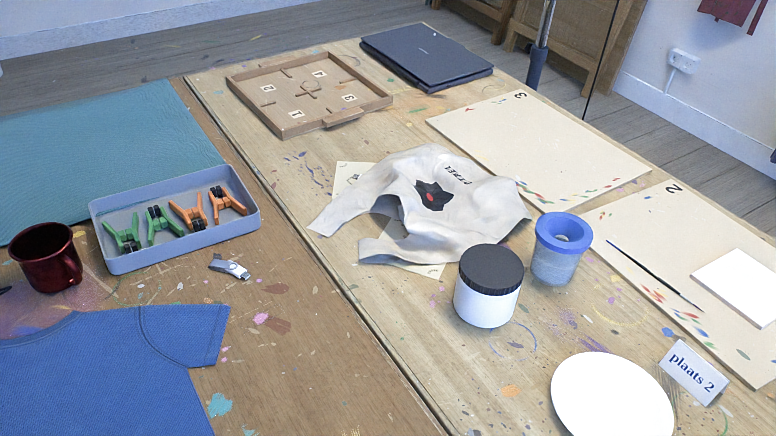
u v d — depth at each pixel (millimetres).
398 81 1472
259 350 836
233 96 1385
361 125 1307
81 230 1013
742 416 783
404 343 855
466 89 1453
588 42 2989
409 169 1137
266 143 1239
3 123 1238
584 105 2907
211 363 810
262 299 909
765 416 784
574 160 1218
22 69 2982
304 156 1208
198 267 956
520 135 1284
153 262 952
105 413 748
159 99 1324
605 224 1064
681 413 783
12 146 1178
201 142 1196
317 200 1099
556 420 769
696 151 2624
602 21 2890
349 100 1380
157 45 3250
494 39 3383
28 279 886
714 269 973
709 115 2647
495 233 1018
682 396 803
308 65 1511
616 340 873
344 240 1018
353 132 1284
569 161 1214
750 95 2463
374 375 811
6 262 949
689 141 2686
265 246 1000
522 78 3105
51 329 847
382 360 831
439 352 845
